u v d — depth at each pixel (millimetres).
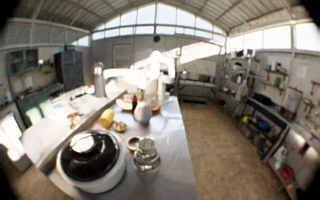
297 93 528
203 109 2998
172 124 693
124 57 3535
